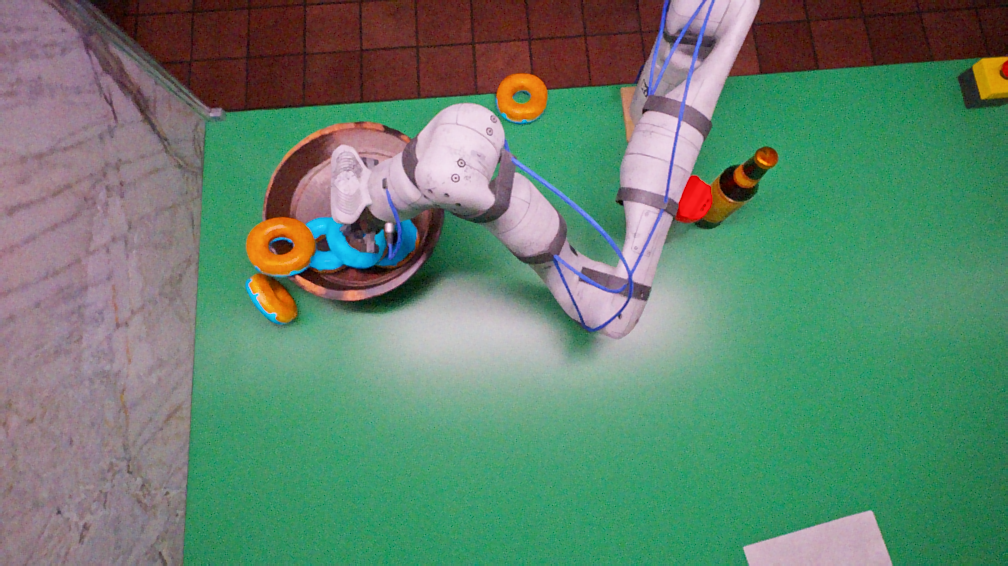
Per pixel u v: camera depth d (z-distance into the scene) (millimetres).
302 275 792
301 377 858
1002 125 946
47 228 611
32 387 577
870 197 919
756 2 626
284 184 832
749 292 885
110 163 716
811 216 912
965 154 935
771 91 962
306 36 1863
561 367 860
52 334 607
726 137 943
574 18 1874
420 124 951
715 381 855
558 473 827
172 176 847
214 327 876
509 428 841
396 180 542
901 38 1853
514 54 1847
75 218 651
